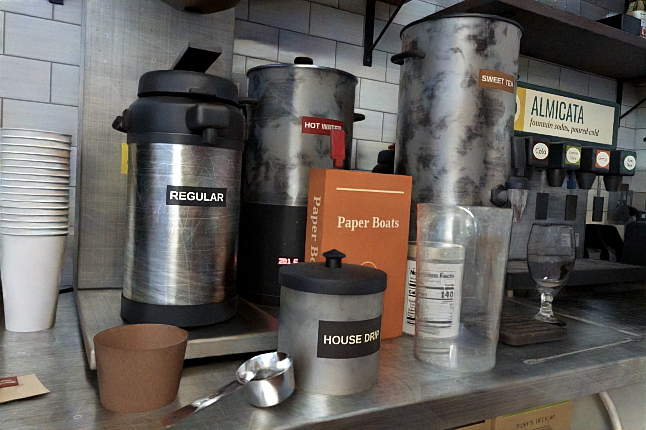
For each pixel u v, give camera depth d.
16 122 0.935
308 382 0.535
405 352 0.691
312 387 0.533
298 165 0.894
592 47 1.448
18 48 0.929
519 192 0.808
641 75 1.724
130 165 0.635
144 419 0.456
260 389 0.483
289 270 0.561
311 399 0.519
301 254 0.906
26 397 0.486
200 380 0.553
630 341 0.796
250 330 0.633
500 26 0.852
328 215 0.671
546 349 0.742
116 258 0.824
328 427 0.480
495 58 0.852
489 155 0.861
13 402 0.474
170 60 0.844
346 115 0.938
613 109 1.421
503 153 0.879
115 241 0.822
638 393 0.826
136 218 0.624
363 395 0.537
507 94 0.873
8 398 0.474
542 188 1.285
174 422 0.443
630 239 1.522
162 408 0.480
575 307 1.079
